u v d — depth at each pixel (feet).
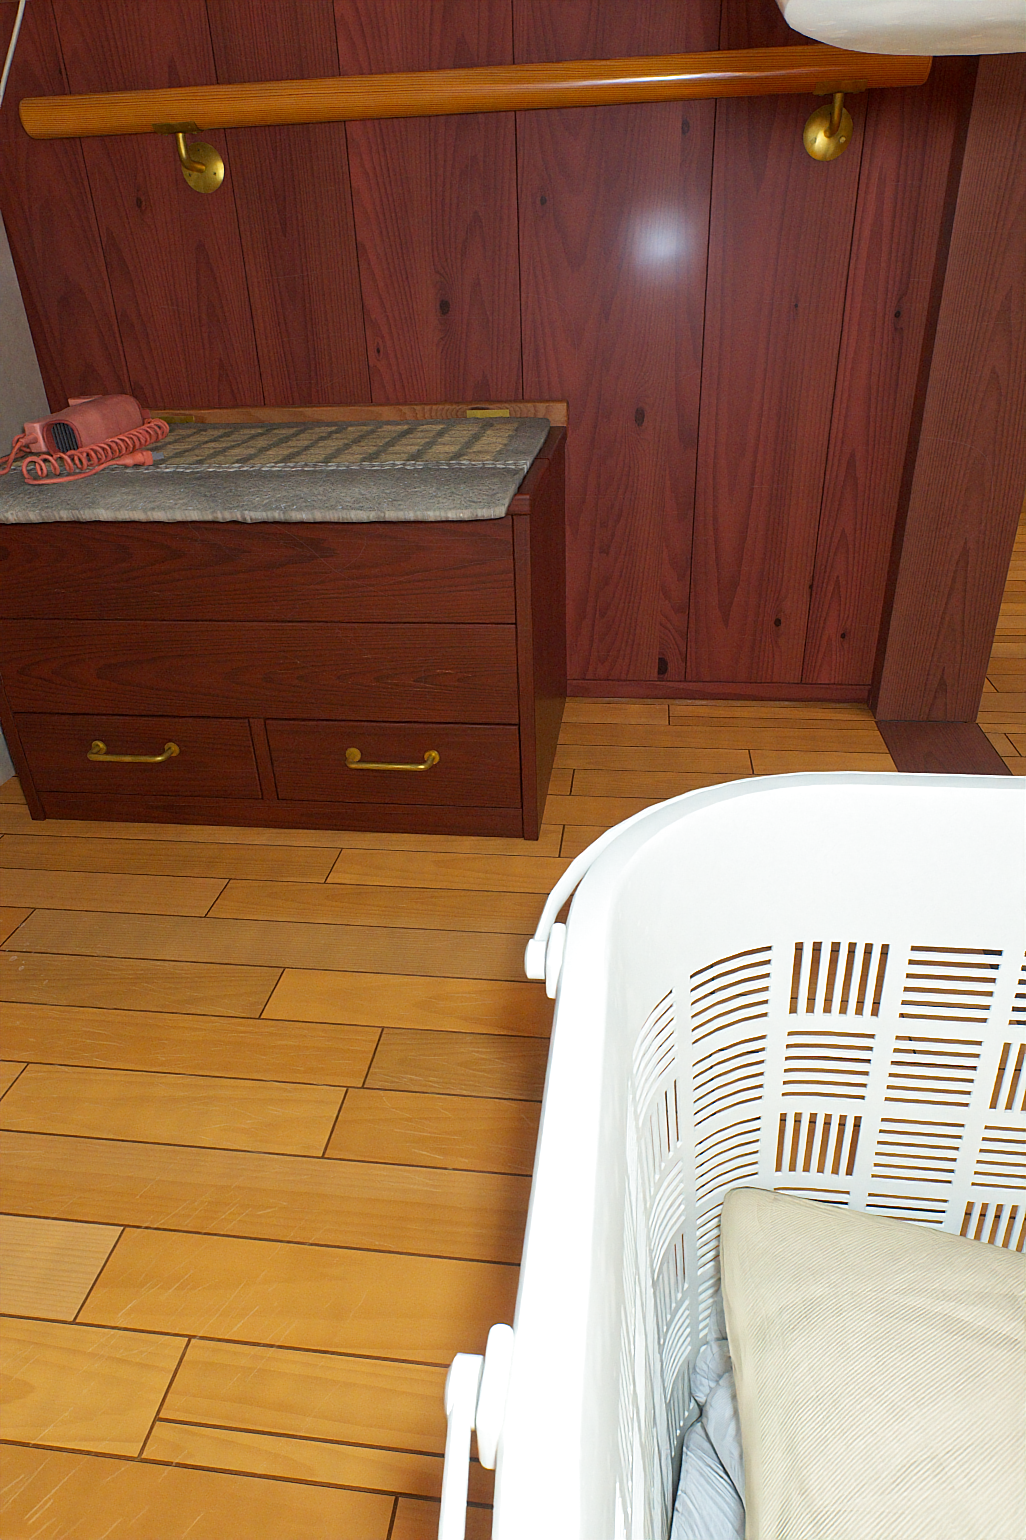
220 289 4.386
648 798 4.126
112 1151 2.558
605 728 4.747
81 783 4.000
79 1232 2.345
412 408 4.408
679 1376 1.563
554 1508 0.531
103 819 4.094
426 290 4.275
